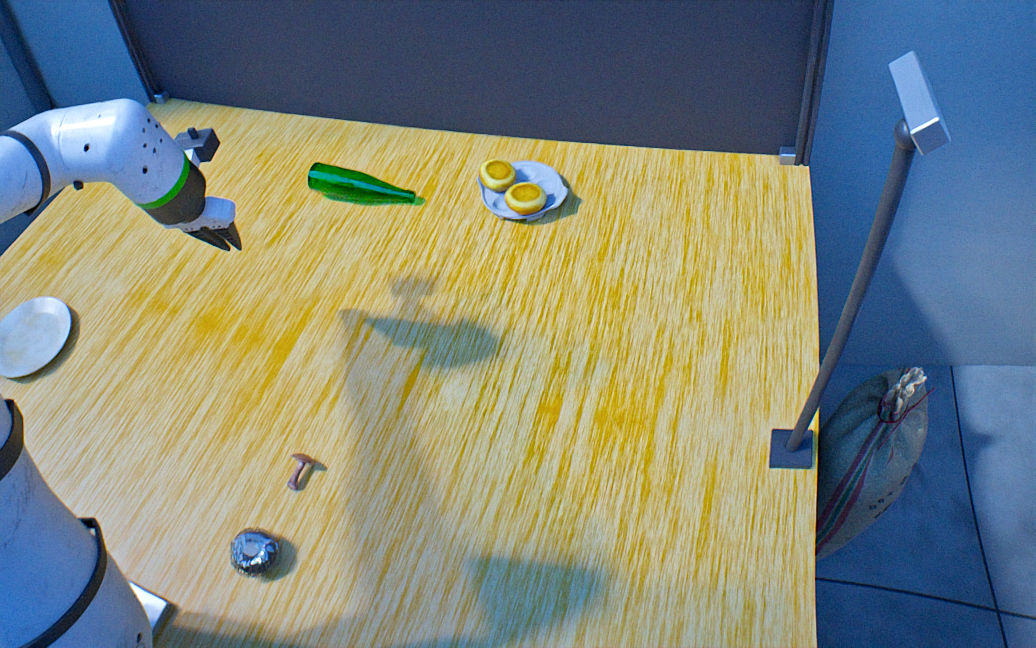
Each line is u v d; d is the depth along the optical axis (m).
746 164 1.288
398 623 0.627
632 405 0.882
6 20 2.008
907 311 1.516
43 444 0.842
